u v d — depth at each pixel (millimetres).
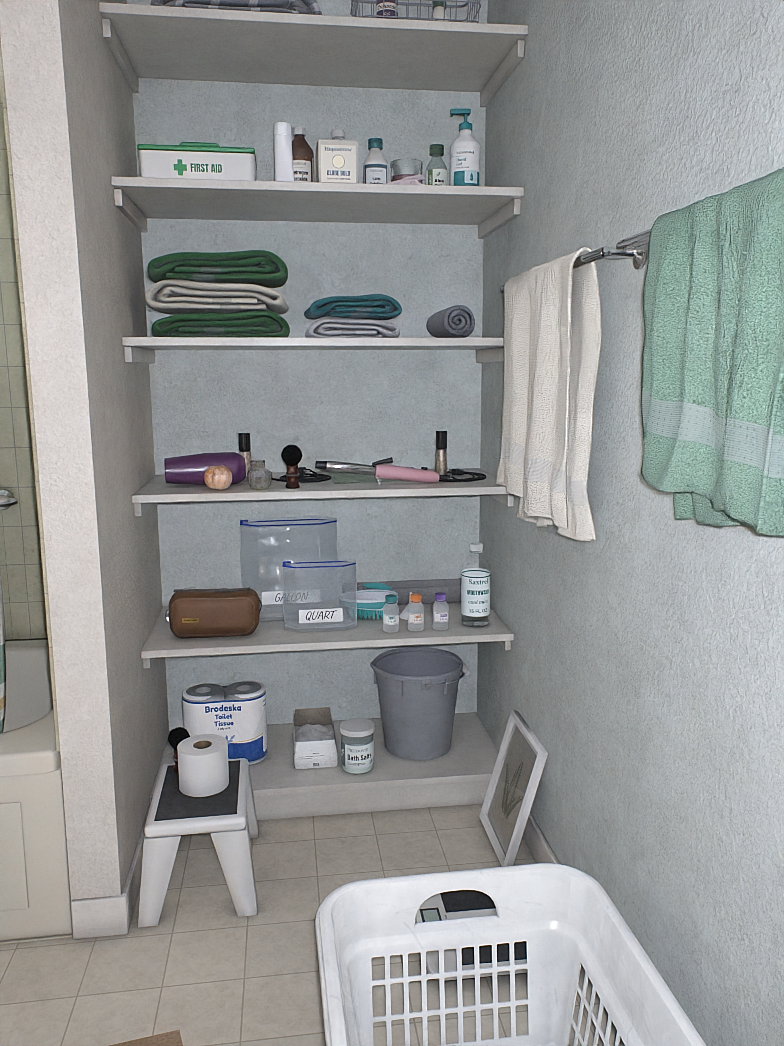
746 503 890
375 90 2240
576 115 1608
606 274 1480
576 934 1412
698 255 977
